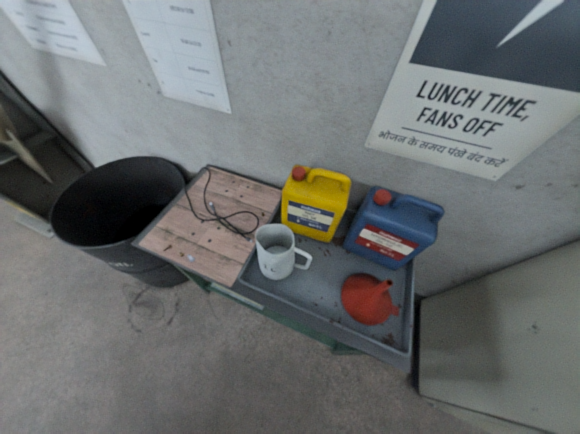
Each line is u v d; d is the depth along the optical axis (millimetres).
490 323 752
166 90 756
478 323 800
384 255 633
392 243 573
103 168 1091
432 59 419
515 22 346
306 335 1084
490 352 715
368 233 589
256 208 819
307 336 1097
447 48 399
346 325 585
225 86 650
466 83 427
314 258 700
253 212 807
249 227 767
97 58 768
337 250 720
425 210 547
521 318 657
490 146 495
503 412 615
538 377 564
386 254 624
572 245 592
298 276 662
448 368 863
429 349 1012
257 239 583
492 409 647
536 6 327
